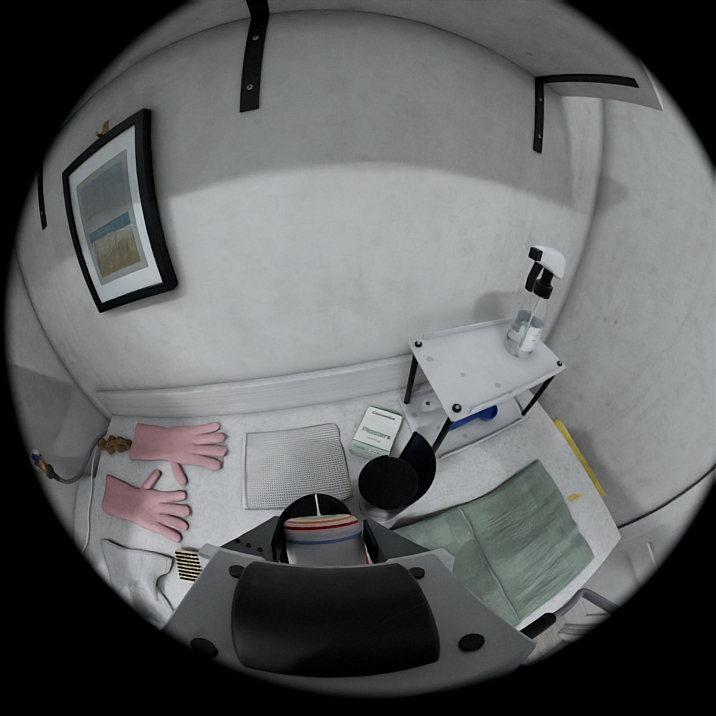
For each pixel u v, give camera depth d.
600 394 0.443
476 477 0.339
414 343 0.387
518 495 0.287
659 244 0.213
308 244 0.295
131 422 0.326
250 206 0.240
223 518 0.241
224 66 0.105
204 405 0.386
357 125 0.215
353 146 0.232
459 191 0.302
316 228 0.286
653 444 0.218
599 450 0.410
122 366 0.280
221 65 0.102
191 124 0.141
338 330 0.394
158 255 0.206
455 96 0.204
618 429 0.356
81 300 0.171
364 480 0.208
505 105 0.215
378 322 0.408
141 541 0.118
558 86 0.160
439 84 0.190
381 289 0.371
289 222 0.270
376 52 0.147
